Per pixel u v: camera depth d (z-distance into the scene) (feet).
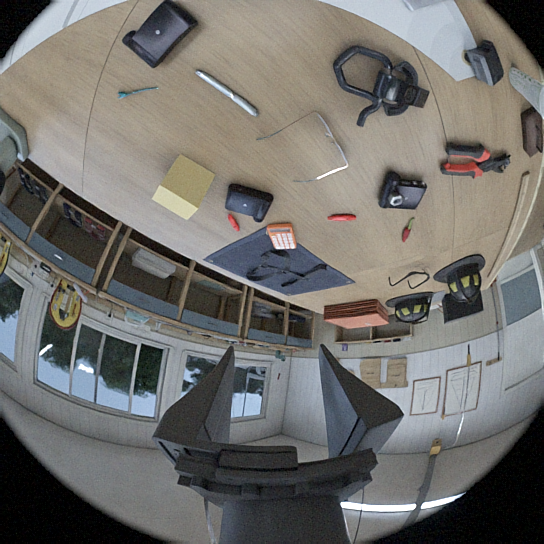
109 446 2.786
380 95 0.710
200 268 9.103
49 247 3.547
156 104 0.995
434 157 1.040
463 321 6.105
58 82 0.580
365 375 8.411
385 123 0.960
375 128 1.009
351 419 0.209
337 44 0.632
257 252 2.552
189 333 7.925
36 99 0.577
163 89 0.906
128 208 2.048
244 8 0.502
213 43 0.680
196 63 0.780
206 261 3.022
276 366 11.271
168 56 0.717
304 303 4.451
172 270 7.096
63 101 0.760
